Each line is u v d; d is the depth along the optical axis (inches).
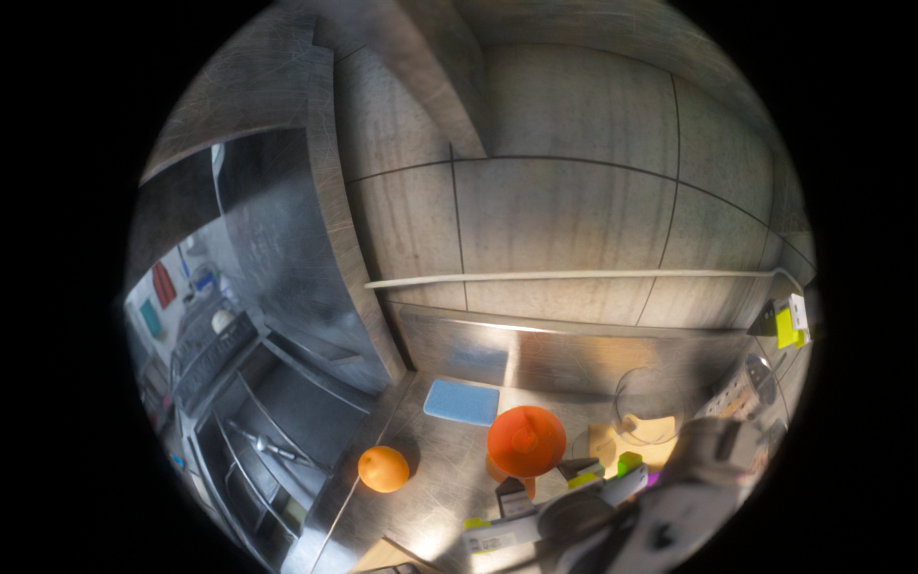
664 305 8.00
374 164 8.44
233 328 18.42
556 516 2.91
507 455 6.35
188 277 17.58
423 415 12.02
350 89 6.21
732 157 2.64
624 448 7.85
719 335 6.64
